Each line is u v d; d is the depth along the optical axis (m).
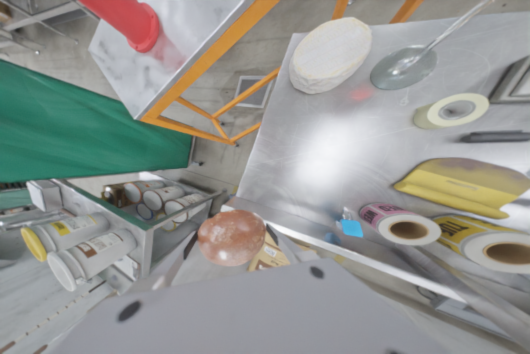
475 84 0.157
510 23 0.140
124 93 0.370
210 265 0.869
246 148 1.157
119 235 0.539
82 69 1.779
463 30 0.151
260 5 0.231
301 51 0.180
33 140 0.419
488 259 0.151
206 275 0.798
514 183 0.158
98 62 0.381
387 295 0.913
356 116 0.204
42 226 0.493
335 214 0.247
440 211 0.193
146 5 0.271
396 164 0.199
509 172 0.158
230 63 1.044
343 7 0.530
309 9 0.800
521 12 0.136
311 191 0.254
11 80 0.355
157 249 0.907
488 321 0.702
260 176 0.286
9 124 0.378
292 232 0.215
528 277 0.159
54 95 0.424
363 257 0.184
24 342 0.446
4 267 0.636
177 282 0.727
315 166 0.241
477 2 0.588
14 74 0.356
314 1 0.784
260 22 0.908
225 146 1.230
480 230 0.153
